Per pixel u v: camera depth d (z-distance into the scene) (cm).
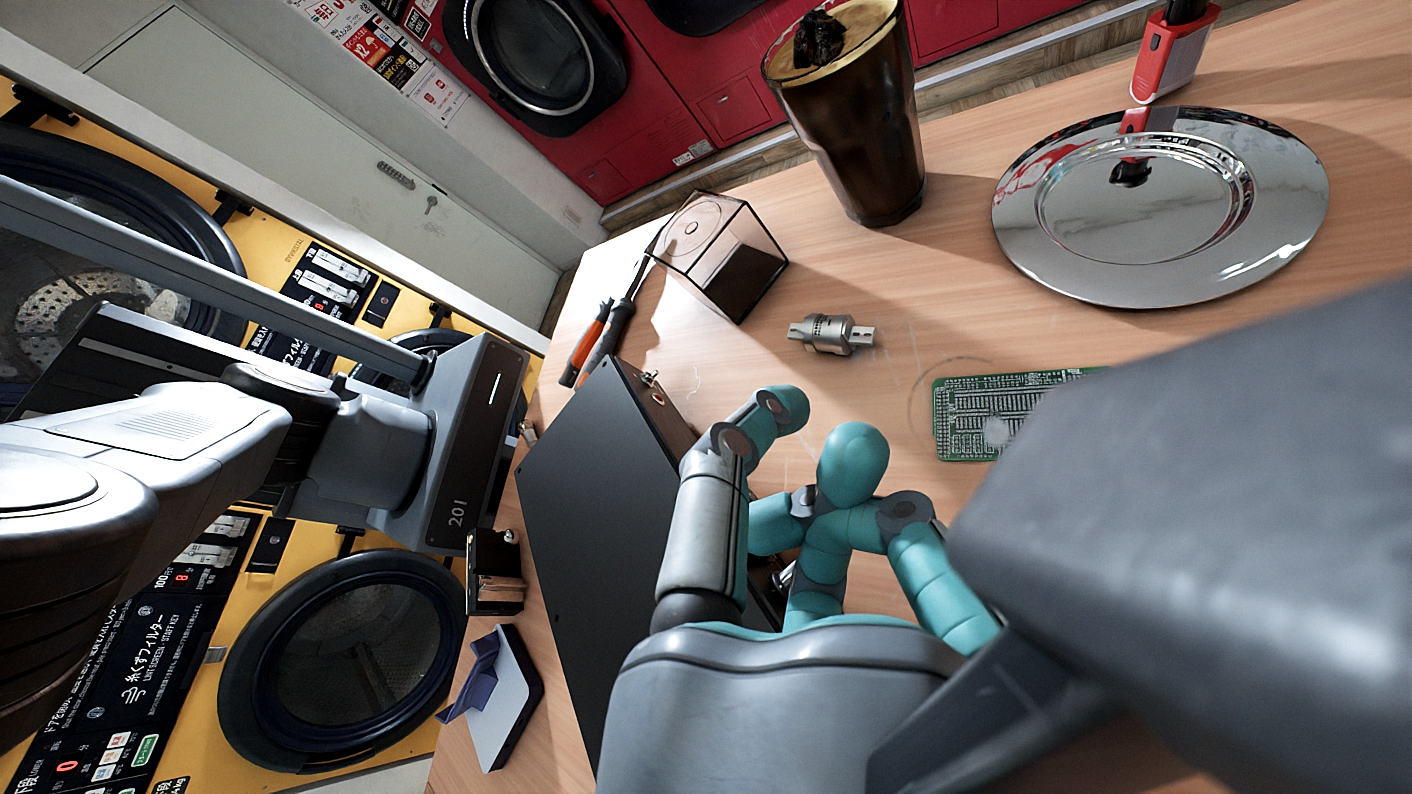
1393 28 14.7
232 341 84.4
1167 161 19.4
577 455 29.0
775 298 34.0
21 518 8.8
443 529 42.7
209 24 113.9
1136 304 17.6
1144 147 20.3
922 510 10.4
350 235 110.3
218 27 116.0
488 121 172.5
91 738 62.1
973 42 114.4
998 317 22.6
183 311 114.7
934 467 21.9
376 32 130.8
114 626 66.7
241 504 89.1
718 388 33.8
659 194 202.3
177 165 80.3
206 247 79.8
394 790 107.0
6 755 54.2
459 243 199.3
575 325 52.8
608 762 5.5
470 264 204.8
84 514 10.1
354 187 156.7
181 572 76.2
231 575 83.7
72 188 63.5
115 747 64.5
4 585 8.1
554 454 30.9
